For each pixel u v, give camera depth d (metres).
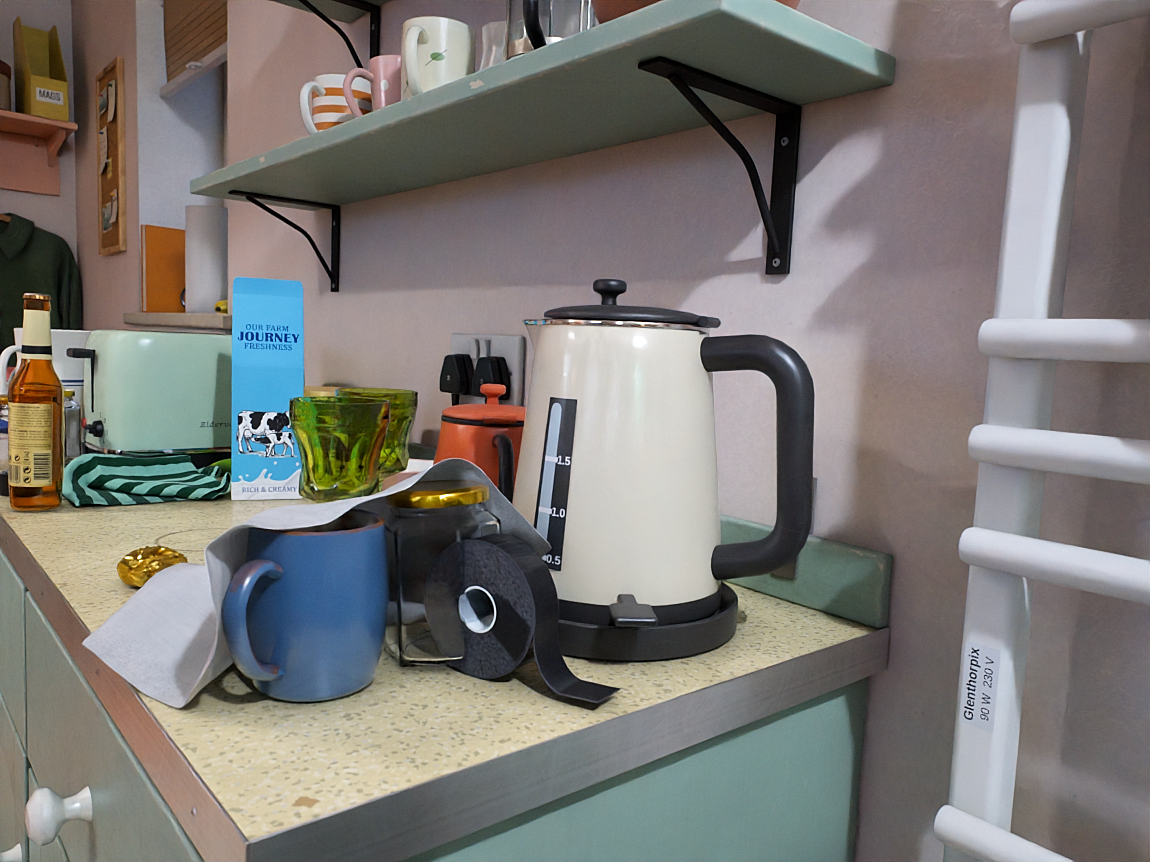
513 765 0.426
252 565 0.441
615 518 0.561
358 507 0.548
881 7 0.646
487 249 1.054
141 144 2.282
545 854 0.466
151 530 0.853
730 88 0.648
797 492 0.566
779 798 0.605
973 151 0.597
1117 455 0.447
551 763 0.442
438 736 0.440
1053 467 0.474
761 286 0.739
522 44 0.758
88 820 0.570
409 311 1.206
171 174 2.336
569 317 0.581
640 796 0.510
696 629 0.567
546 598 0.503
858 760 0.670
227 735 0.432
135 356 1.124
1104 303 0.538
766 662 0.566
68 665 0.618
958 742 0.541
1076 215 0.549
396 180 1.117
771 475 0.737
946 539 0.620
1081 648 0.555
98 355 1.149
